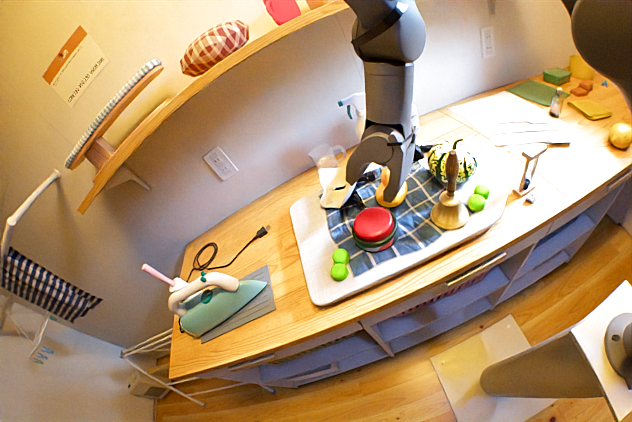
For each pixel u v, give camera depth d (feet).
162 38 1.238
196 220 2.874
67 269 2.787
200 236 3.038
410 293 1.392
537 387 1.159
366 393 3.504
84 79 1.196
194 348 1.965
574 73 1.459
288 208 2.416
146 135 1.358
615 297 0.622
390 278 1.501
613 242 2.350
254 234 2.445
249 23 1.356
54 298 1.933
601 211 1.767
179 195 2.523
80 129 1.518
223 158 2.311
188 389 5.146
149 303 4.027
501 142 1.587
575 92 1.359
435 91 2.103
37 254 2.344
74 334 4.153
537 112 1.563
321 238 1.823
